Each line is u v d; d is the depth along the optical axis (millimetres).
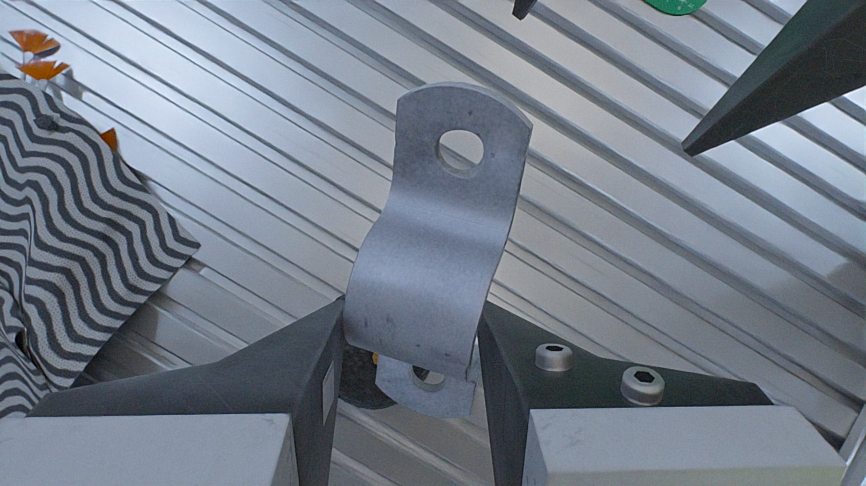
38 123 344
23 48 365
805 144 403
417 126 125
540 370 92
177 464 67
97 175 356
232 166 377
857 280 402
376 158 386
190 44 378
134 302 356
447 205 132
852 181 404
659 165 395
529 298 387
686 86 398
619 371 91
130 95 374
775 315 397
